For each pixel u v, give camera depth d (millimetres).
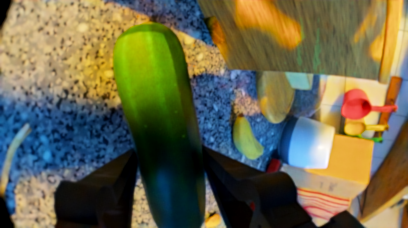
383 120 526
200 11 189
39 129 69
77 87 95
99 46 104
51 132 78
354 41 139
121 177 73
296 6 140
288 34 165
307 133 442
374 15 112
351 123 572
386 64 141
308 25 149
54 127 80
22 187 52
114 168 75
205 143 232
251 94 321
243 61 219
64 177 86
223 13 175
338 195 660
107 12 103
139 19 129
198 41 196
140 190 152
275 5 147
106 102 118
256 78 322
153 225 165
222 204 100
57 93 81
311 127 451
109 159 123
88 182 57
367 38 130
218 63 233
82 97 99
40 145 70
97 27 99
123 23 118
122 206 77
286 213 68
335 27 138
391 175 544
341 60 160
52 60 73
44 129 73
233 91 272
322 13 134
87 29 92
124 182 77
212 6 172
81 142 101
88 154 106
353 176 477
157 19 145
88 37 95
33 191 60
